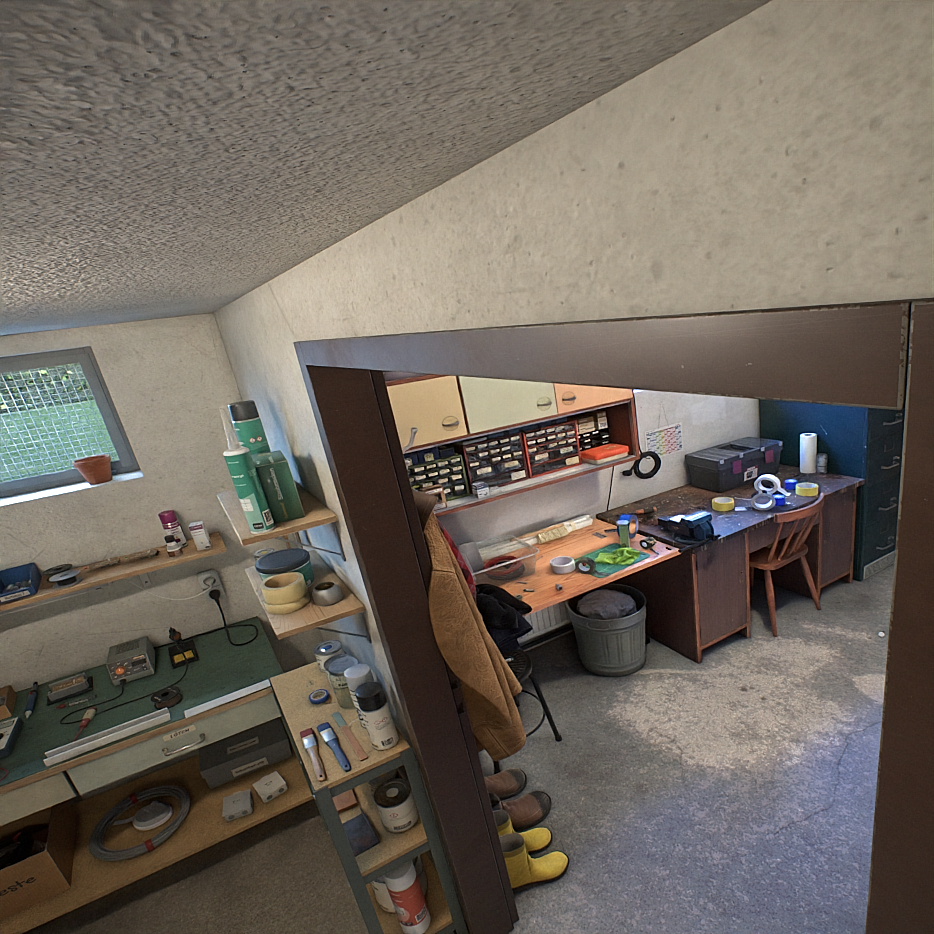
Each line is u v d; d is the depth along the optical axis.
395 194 0.491
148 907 1.852
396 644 1.254
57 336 1.805
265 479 1.239
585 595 2.913
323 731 1.483
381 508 1.169
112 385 1.903
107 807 2.066
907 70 0.196
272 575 1.441
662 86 0.276
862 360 0.230
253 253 0.728
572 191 0.351
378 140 0.339
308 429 1.251
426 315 0.579
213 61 0.219
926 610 0.240
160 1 0.177
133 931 1.780
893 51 0.197
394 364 0.668
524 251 0.411
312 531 1.680
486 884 1.554
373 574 1.192
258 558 1.609
